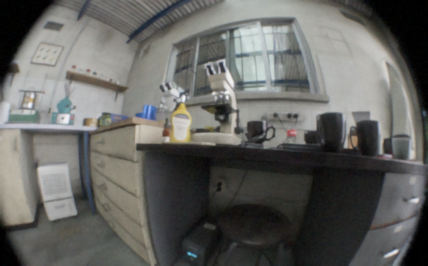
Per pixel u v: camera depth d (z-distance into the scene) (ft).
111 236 2.221
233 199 3.040
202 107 1.817
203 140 1.642
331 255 0.734
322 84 1.921
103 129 1.873
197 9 3.279
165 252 1.731
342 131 0.602
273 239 0.977
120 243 2.105
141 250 1.612
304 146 1.172
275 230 1.111
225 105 1.659
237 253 2.335
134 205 1.507
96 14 1.778
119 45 4.122
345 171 0.974
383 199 0.305
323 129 0.711
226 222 1.337
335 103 1.812
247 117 2.799
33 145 1.505
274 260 1.952
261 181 2.728
